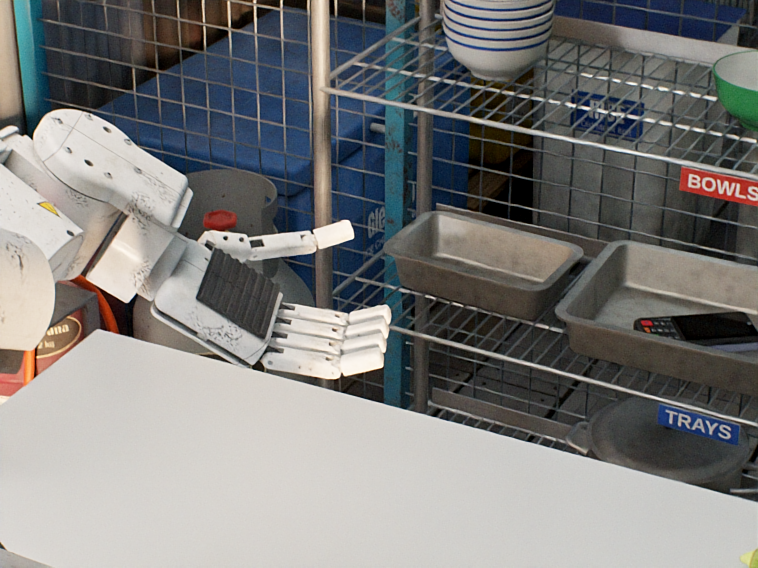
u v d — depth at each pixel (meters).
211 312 1.201
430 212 2.593
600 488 1.683
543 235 2.630
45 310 0.548
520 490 1.679
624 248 2.502
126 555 1.587
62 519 1.636
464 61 2.298
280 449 1.742
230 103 3.196
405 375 2.936
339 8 3.890
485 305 2.451
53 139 1.159
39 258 0.551
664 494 1.674
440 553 1.590
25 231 1.105
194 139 3.048
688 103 3.468
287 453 1.735
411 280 2.499
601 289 2.450
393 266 2.830
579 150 3.628
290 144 3.029
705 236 3.839
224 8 3.633
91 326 2.551
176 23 3.460
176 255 1.206
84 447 1.744
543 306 2.439
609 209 3.657
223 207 2.832
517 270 2.545
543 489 1.681
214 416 1.796
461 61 2.305
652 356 2.288
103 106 3.184
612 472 1.707
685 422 2.244
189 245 1.244
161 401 1.822
